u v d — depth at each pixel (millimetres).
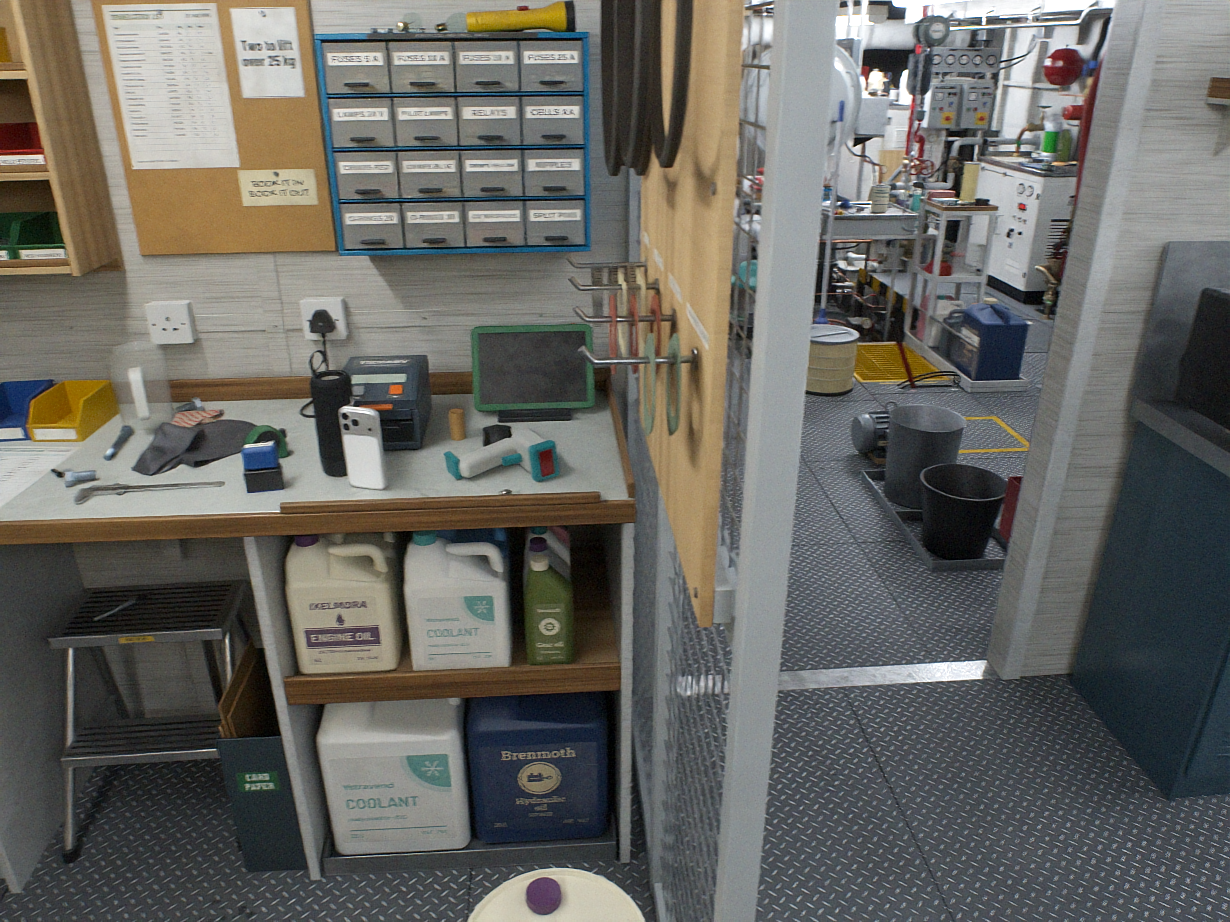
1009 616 2427
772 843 1967
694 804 1328
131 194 1794
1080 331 2068
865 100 6025
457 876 1889
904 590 2892
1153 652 2105
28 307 1881
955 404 4410
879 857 1930
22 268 1660
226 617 1940
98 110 1737
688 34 677
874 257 7333
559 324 1872
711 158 773
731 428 4133
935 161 7004
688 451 955
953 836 1979
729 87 713
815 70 665
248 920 1787
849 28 6146
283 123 1763
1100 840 1962
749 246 880
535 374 1871
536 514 1525
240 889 1854
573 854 1913
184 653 2256
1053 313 5914
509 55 1599
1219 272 2013
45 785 1949
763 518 817
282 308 1923
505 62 1604
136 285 1880
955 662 2549
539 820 1938
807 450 3905
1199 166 1943
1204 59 1851
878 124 6094
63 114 1625
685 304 942
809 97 673
